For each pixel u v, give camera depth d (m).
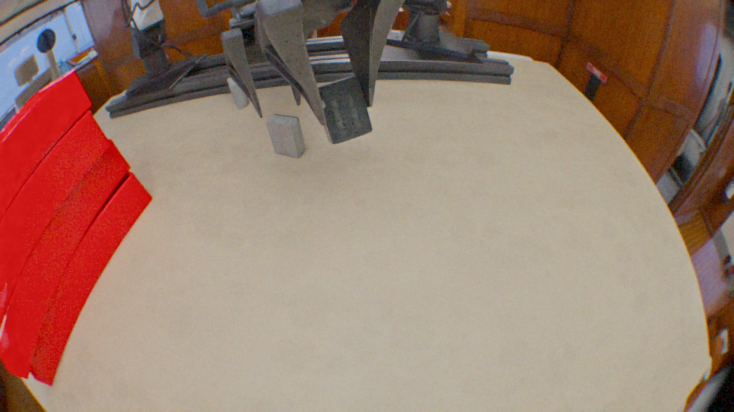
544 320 0.170
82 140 0.188
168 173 0.338
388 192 0.286
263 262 0.239
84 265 0.199
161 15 0.411
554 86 0.452
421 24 0.425
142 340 0.178
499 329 0.175
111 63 0.903
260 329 0.194
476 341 0.172
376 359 0.174
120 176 0.258
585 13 0.579
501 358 0.158
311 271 0.230
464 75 0.442
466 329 0.181
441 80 0.457
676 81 0.311
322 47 0.537
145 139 0.414
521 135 0.338
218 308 0.207
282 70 0.200
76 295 0.182
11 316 0.079
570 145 0.318
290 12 0.109
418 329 0.187
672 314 0.107
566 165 0.291
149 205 0.298
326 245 0.248
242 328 0.195
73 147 0.178
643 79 0.396
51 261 0.153
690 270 0.124
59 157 0.162
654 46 0.307
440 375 0.158
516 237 0.232
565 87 0.452
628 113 0.496
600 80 0.604
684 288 0.116
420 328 0.187
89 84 2.011
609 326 0.143
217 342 0.185
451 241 0.239
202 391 0.153
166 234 0.265
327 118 0.212
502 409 0.127
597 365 0.122
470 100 0.406
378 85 0.452
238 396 0.153
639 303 0.142
